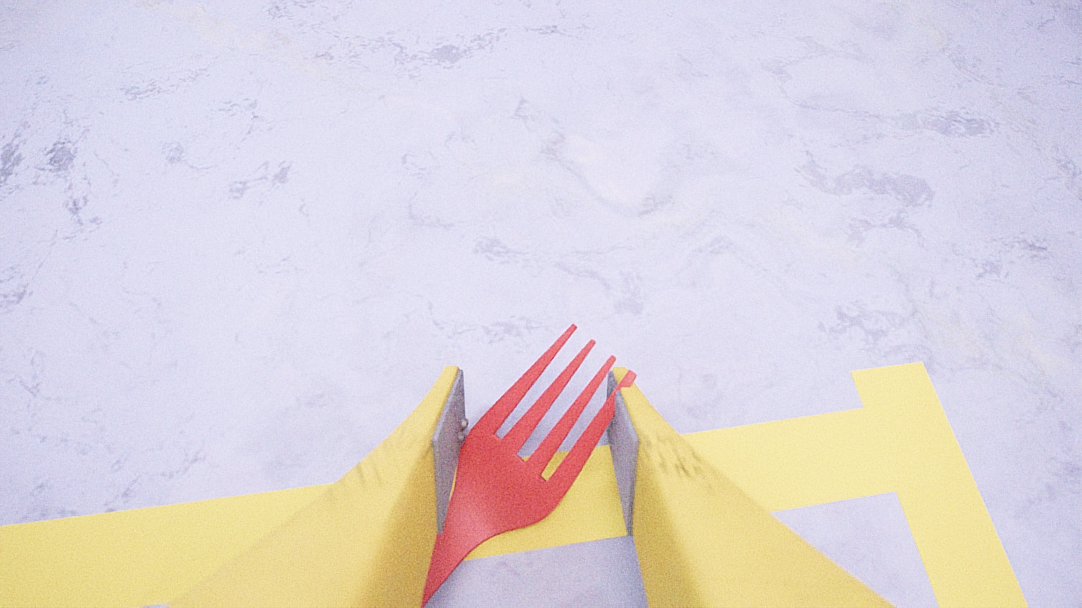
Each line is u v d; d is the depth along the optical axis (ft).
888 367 0.533
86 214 0.580
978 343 0.547
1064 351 0.546
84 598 0.429
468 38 0.708
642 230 0.592
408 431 0.349
